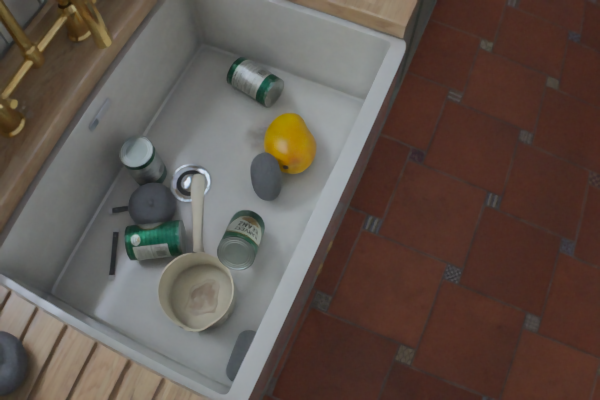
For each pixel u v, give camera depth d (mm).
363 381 1523
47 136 816
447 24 2047
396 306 1611
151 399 658
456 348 1558
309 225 795
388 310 1606
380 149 1822
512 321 1588
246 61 1098
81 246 1010
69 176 903
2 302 704
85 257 1001
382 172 1787
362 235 1701
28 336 685
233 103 1137
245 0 996
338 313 1603
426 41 2010
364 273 1652
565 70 1968
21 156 796
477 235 1699
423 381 1521
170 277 952
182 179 1063
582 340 1558
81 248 1009
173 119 1122
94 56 872
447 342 1566
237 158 1085
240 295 975
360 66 1037
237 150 1092
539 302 1609
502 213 1729
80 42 885
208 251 1008
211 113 1127
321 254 932
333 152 1090
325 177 1068
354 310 1607
